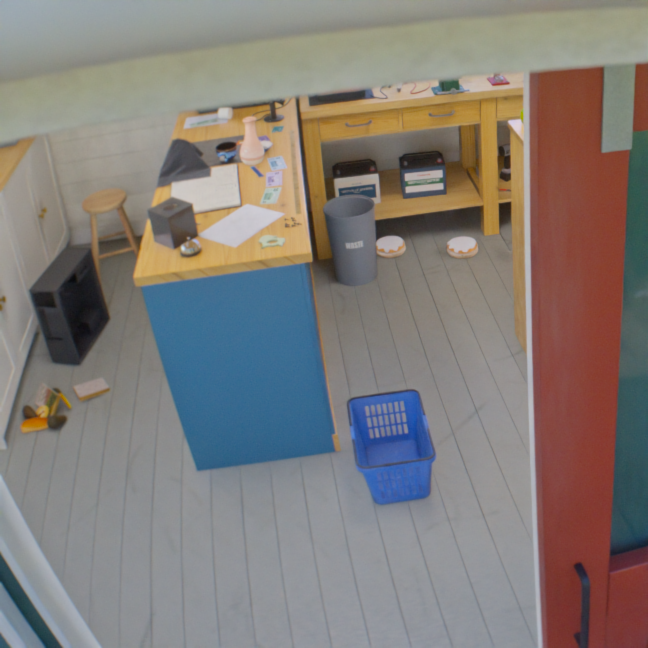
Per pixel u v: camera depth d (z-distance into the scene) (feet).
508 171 16.699
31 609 3.553
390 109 14.413
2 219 10.890
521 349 12.879
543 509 4.192
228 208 10.079
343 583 8.501
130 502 9.104
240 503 9.431
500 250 15.677
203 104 1.177
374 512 9.577
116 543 8.423
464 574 8.808
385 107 14.229
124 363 11.731
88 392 10.789
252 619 7.825
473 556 9.069
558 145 3.342
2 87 1.025
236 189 10.506
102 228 15.139
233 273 8.975
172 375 9.169
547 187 3.403
